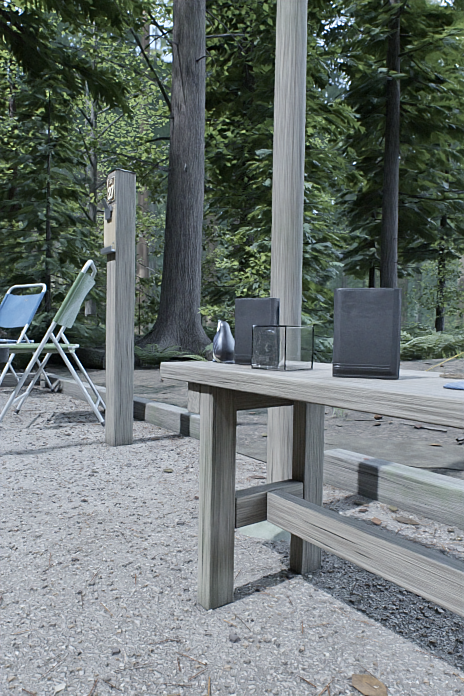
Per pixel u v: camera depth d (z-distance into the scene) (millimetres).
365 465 1569
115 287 2161
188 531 1269
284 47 1263
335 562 1110
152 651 789
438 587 681
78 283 2539
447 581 670
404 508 1454
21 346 2538
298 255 1283
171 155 7249
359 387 606
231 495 926
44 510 1398
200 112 7217
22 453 2039
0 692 694
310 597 960
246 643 814
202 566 917
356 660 776
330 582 1020
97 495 1534
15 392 2492
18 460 1928
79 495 1531
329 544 842
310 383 672
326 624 871
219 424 903
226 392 910
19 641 809
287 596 957
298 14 1257
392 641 826
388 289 699
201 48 7210
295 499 932
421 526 1330
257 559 1118
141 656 777
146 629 847
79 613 891
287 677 735
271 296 1304
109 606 916
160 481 1686
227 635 835
